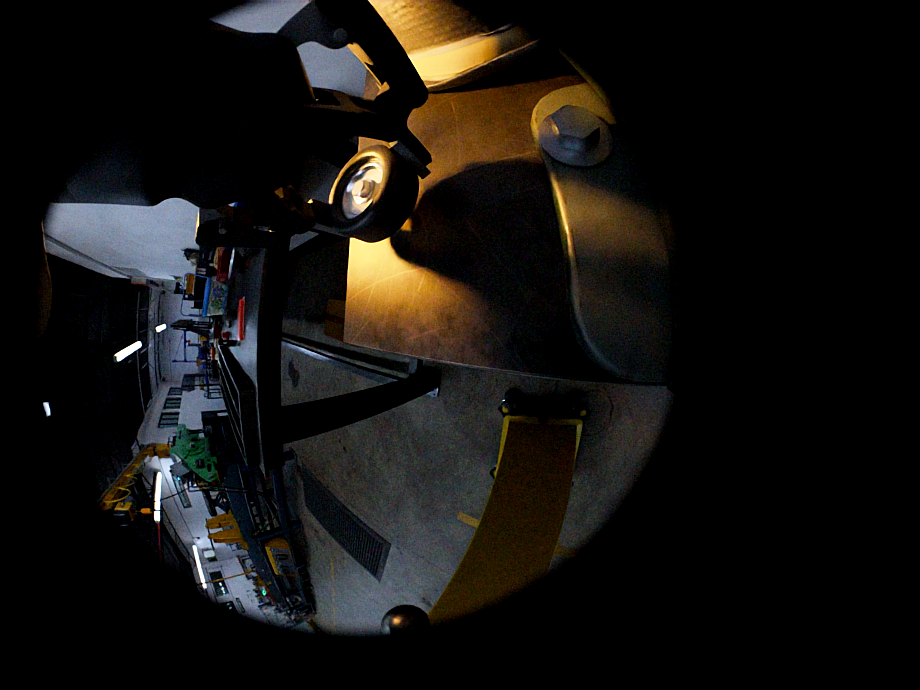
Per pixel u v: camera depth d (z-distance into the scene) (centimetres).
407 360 117.9
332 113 5.4
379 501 119.5
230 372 51.5
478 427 81.6
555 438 40.7
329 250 191.1
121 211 95.3
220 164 5.9
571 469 26.6
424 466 99.2
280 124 5.1
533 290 7.6
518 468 36.1
